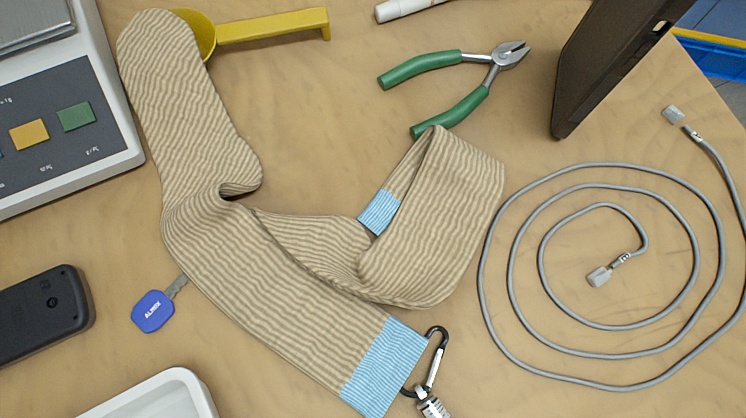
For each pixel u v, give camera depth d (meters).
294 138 0.359
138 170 0.350
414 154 0.348
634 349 0.313
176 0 0.398
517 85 0.375
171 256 0.330
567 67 0.351
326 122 0.363
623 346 0.314
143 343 0.312
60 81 0.322
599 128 0.364
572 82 0.331
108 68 0.341
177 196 0.336
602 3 0.304
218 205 0.300
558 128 0.341
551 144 0.359
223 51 0.382
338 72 0.377
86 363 0.307
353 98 0.370
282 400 0.302
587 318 0.319
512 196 0.342
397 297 0.306
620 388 0.302
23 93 0.318
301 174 0.350
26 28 0.312
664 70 0.381
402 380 0.295
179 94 0.348
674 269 0.330
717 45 1.248
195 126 0.354
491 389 0.305
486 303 0.322
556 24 0.394
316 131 0.361
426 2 0.384
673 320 0.319
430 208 0.332
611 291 0.325
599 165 0.351
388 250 0.318
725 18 1.337
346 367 0.303
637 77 0.378
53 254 0.329
